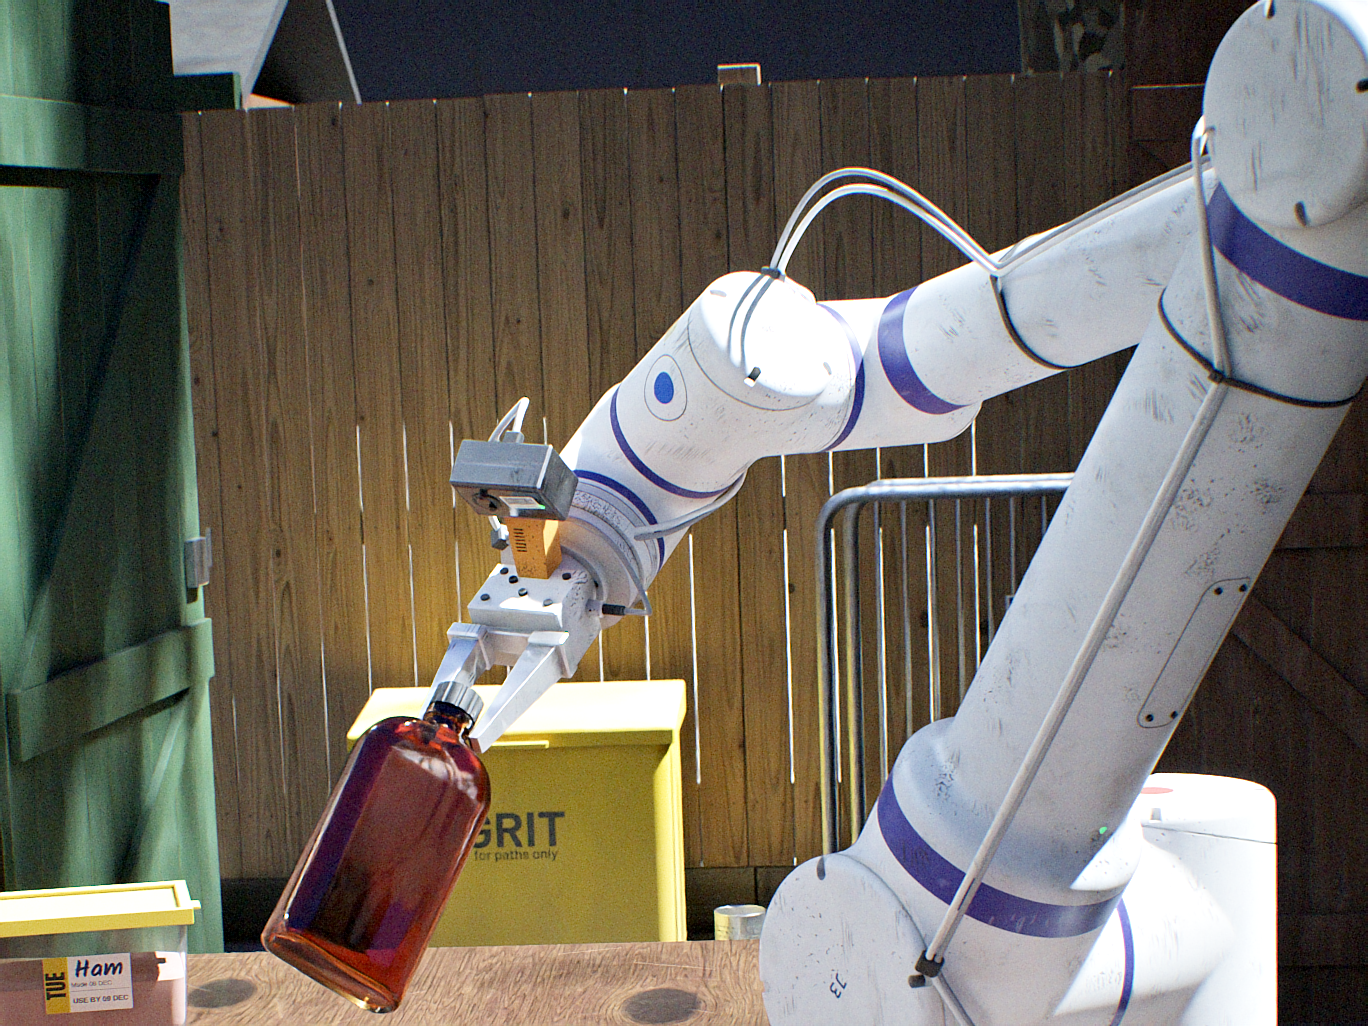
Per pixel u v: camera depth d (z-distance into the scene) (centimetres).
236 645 753.2
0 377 472.4
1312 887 636.1
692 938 749.6
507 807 698.1
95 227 513.3
